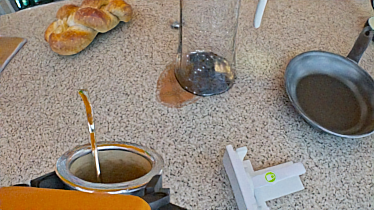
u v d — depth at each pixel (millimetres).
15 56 533
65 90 472
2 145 400
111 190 171
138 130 423
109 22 532
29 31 587
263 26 588
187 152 400
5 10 1974
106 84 480
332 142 409
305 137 416
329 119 431
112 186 175
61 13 519
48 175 178
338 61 484
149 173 200
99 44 548
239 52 533
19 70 506
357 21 622
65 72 500
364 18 633
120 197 125
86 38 514
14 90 473
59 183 190
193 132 421
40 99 460
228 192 363
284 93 470
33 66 512
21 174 371
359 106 448
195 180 374
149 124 429
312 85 477
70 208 98
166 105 452
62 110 445
